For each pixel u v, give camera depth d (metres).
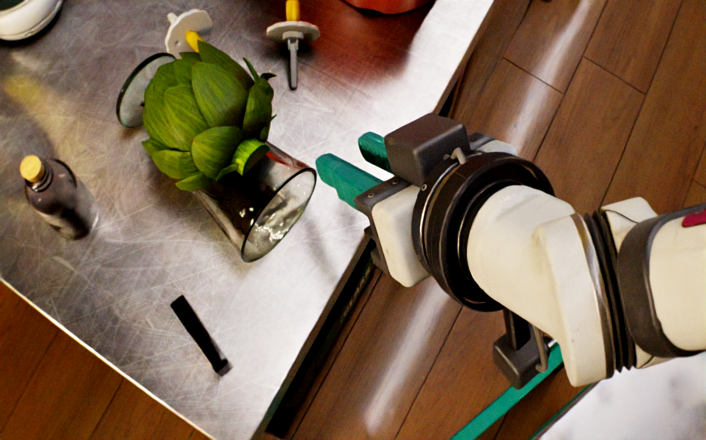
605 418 0.548
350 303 0.984
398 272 0.368
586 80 1.624
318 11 0.618
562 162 1.565
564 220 0.277
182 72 0.485
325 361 1.430
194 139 0.469
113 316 0.540
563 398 1.426
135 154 0.576
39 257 0.549
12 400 1.378
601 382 0.556
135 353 0.533
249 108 0.483
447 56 0.610
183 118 0.471
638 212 0.264
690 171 1.573
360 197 0.383
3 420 1.365
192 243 0.558
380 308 1.463
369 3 0.603
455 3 0.625
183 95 0.474
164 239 0.558
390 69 0.605
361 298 1.467
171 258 0.554
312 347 0.838
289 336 0.541
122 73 0.596
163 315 0.542
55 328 1.423
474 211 0.332
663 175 1.567
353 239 0.564
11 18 0.563
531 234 0.296
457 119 1.213
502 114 1.590
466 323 1.461
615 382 0.556
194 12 0.569
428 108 0.596
